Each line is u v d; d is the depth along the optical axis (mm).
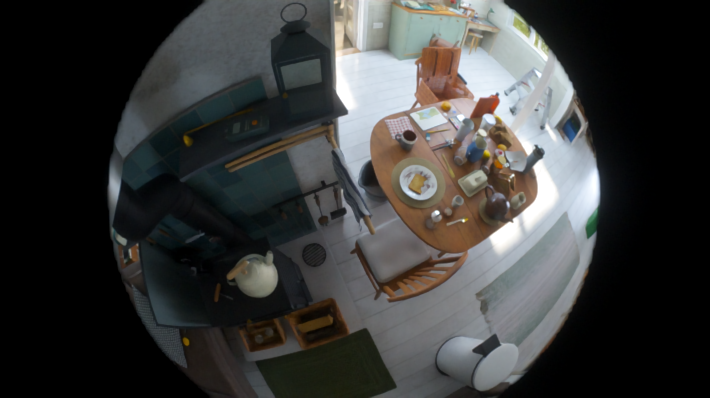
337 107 603
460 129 1273
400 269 1305
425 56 1556
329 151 1055
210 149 548
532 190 1225
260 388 1277
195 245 1165
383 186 1213
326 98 545
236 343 1448
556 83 2065
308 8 439
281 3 393
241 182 906
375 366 1425
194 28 315
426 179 1215
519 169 1224
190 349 1002
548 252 1764
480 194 1203
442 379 1345
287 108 536
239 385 1008
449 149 1322
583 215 1941
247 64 518
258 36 456
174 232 951
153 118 460
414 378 1370
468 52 3191
